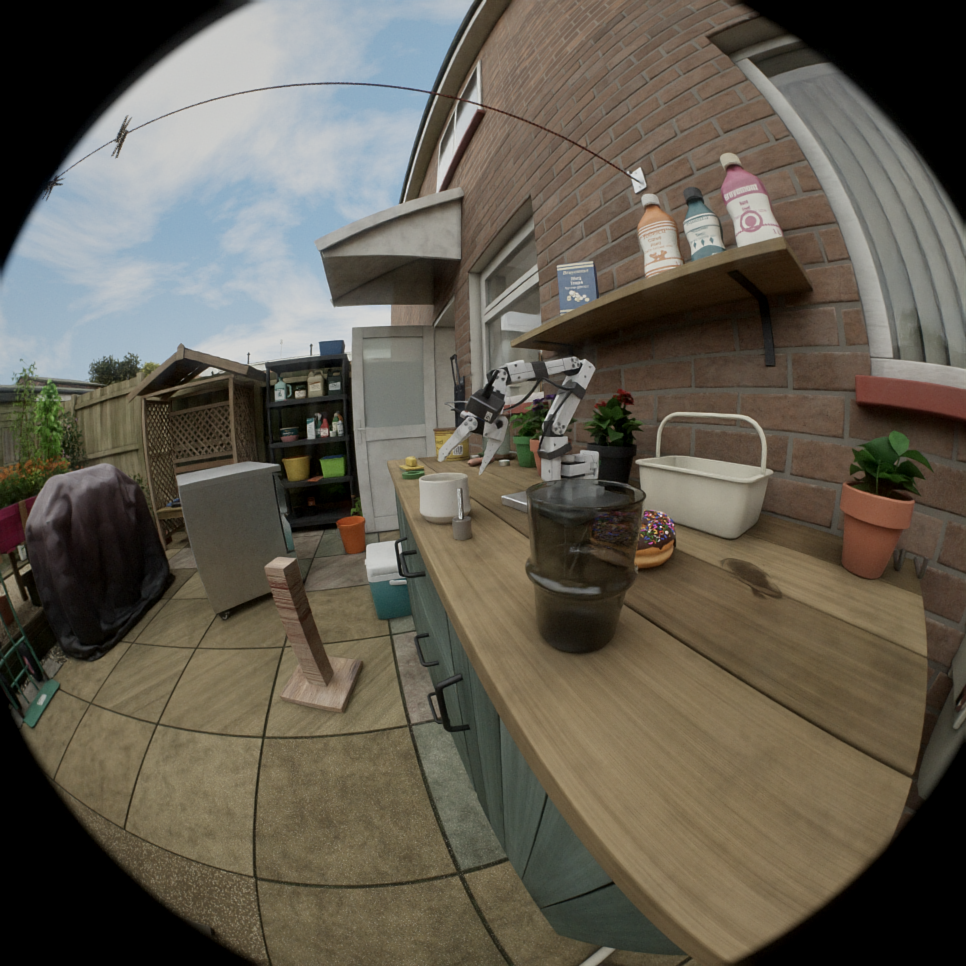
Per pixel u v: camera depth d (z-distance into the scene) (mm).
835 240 172
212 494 1303
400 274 2571
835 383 271
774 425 400
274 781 520
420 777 683
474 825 517
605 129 499
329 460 2958
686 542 362
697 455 577
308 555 2394
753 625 181
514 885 310
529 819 203
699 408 556
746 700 116
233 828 263
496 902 255
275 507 1681
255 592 1537
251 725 717
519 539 416
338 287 2195
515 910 226
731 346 452
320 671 997
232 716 719
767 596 211
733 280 333
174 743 438
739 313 416
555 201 836
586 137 581
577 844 115
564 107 583
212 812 273
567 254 857
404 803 575
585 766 106
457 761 759
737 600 220
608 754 111
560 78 503
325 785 576
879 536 151
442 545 403
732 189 246
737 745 89
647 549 291
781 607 189
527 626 232
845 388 255
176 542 2357
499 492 687
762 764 70
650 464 451
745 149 218
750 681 130
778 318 342
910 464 115
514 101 823
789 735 77
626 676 166
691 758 94
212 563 1292
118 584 930
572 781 99
